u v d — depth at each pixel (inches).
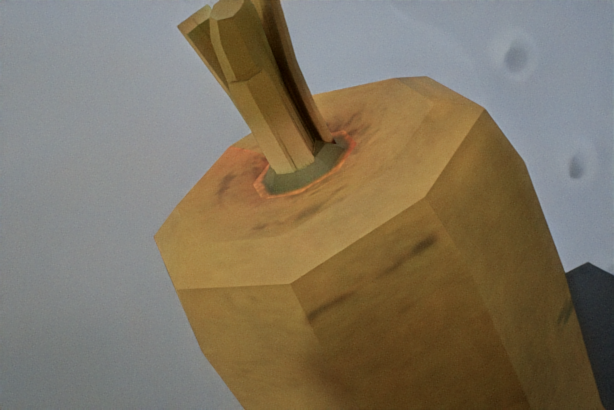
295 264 3.06
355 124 3.60
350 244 3.06
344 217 3.10
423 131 3.29
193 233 3.43
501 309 3.32
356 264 3.07
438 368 3.26
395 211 3.08
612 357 1.97
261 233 3.20
